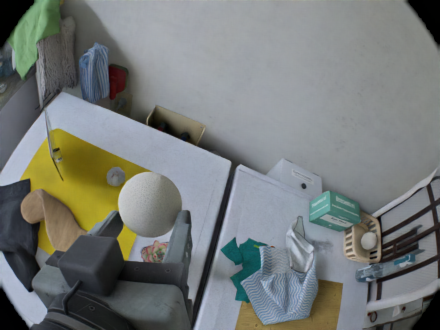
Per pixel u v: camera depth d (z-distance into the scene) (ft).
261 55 1.854
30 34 1.420
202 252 1.842
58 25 1.474
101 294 0.323
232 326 1.581
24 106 2.535
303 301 1.769
